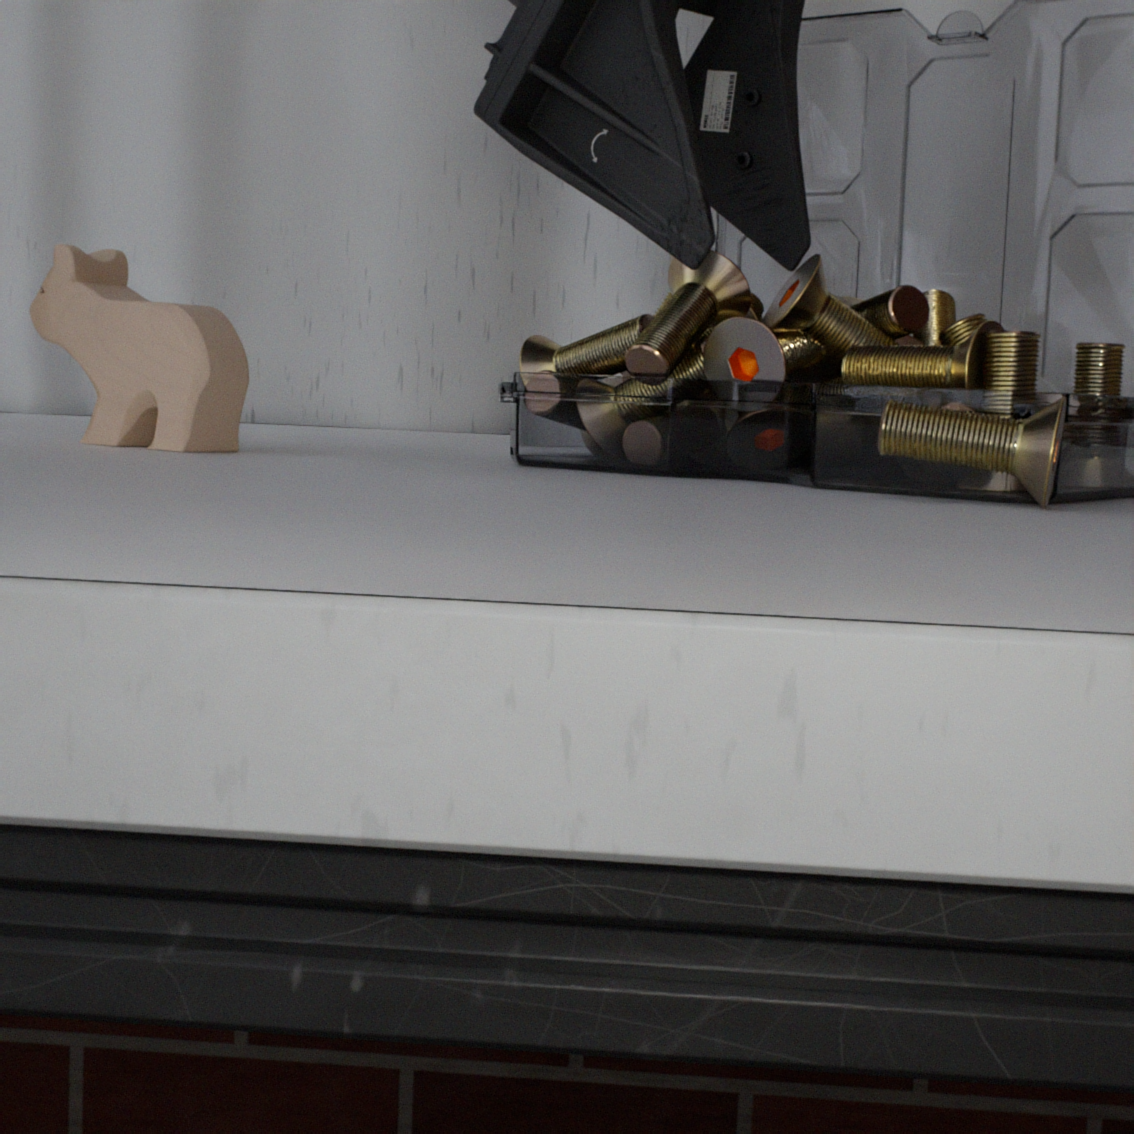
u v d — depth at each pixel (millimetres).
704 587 251
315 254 959
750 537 341
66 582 231
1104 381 572
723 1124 1017
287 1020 243
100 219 969
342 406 964
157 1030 1038
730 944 244
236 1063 1036
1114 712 220
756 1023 238
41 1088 1047
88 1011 245
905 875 225
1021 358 507
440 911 241
